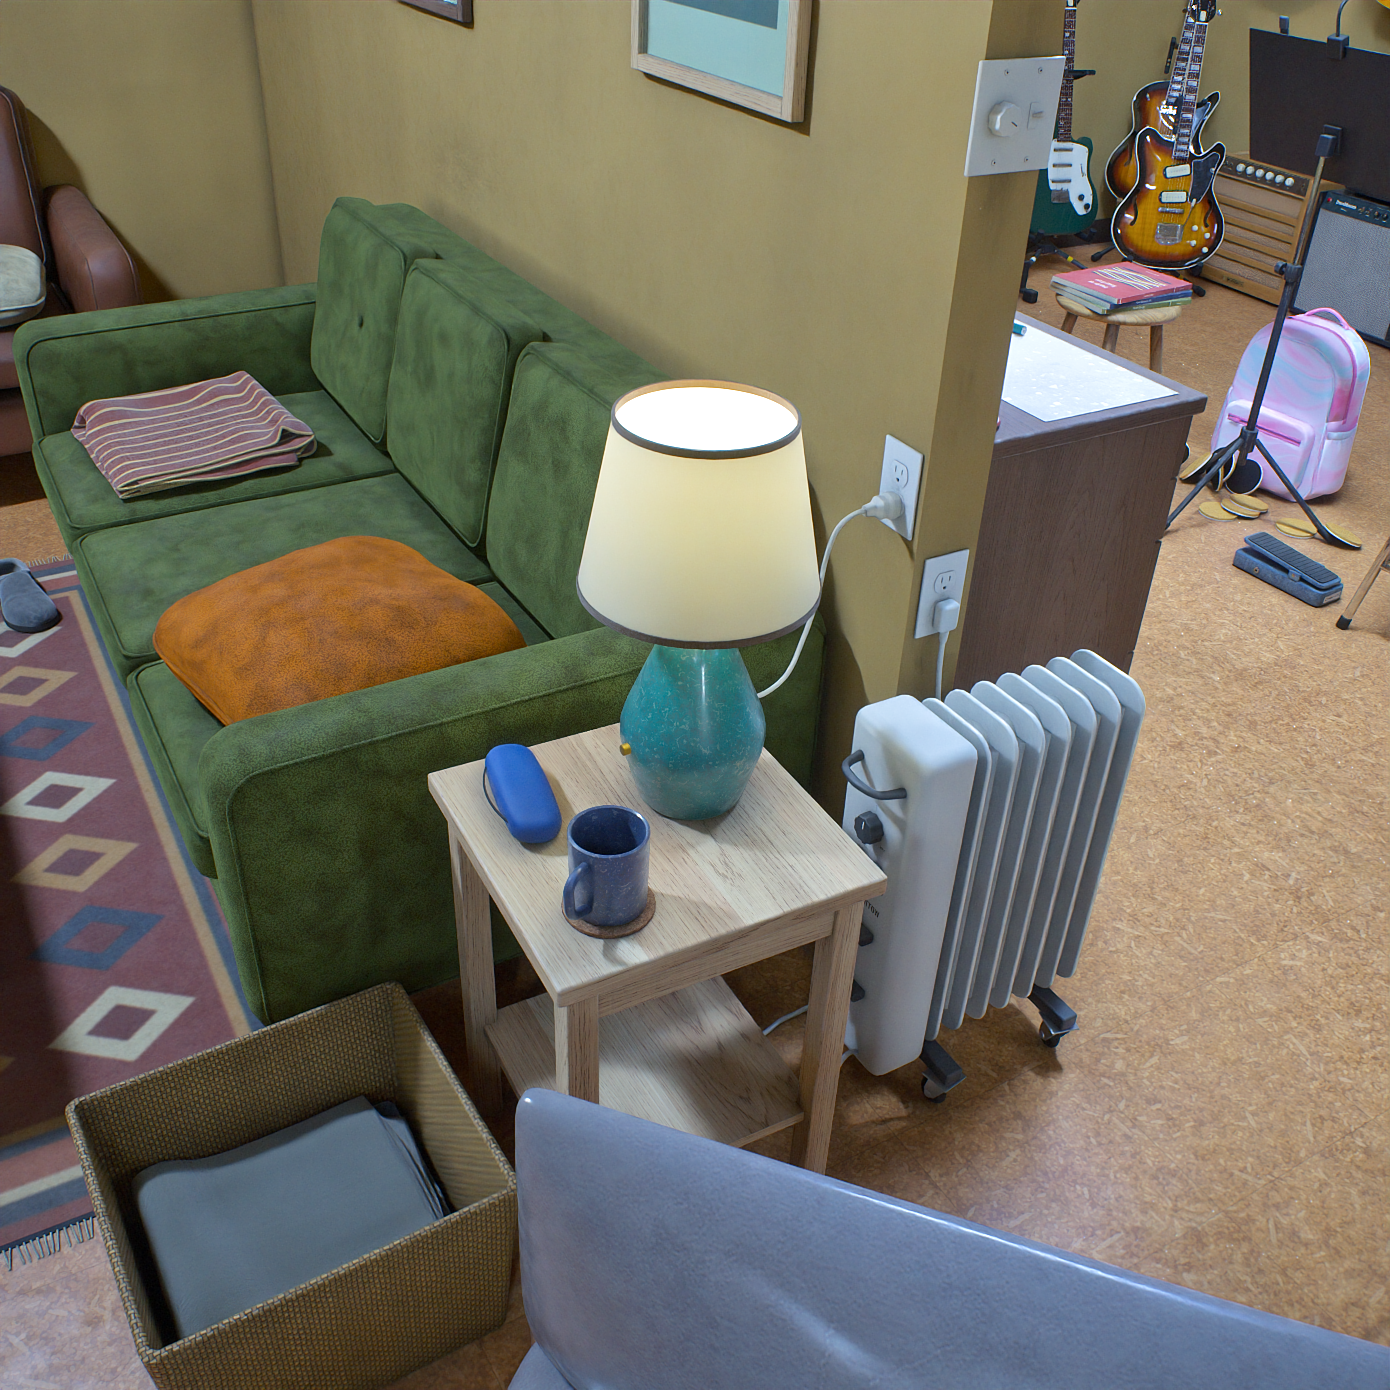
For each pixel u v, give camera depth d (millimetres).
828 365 1748
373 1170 1592
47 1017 1950
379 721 1577
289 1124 1682
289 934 1626
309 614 1781
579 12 2083
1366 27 4727
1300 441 3482
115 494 2448
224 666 1750
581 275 2310
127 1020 1952
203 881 2205
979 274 1513
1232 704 2763
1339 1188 1787
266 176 3916
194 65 3675
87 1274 1621
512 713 1639
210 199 3870
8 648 2767
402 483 2523
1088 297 3435
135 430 2603
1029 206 1499
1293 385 3487
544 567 1978
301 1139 1625
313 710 1583
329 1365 1428
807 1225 900
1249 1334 837
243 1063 1604
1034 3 1368
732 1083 1683
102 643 2795
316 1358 1406
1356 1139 1856
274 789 1518
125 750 2492
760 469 1244
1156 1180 1791
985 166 1434
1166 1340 837
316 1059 1661
